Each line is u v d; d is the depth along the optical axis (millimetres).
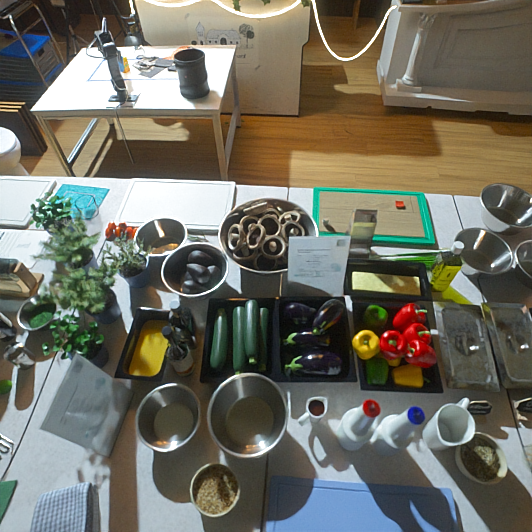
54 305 1408
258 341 1252
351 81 3875
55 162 3159
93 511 997
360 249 1573
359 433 992
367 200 1716
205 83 2346
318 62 4142
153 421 1167
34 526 951
